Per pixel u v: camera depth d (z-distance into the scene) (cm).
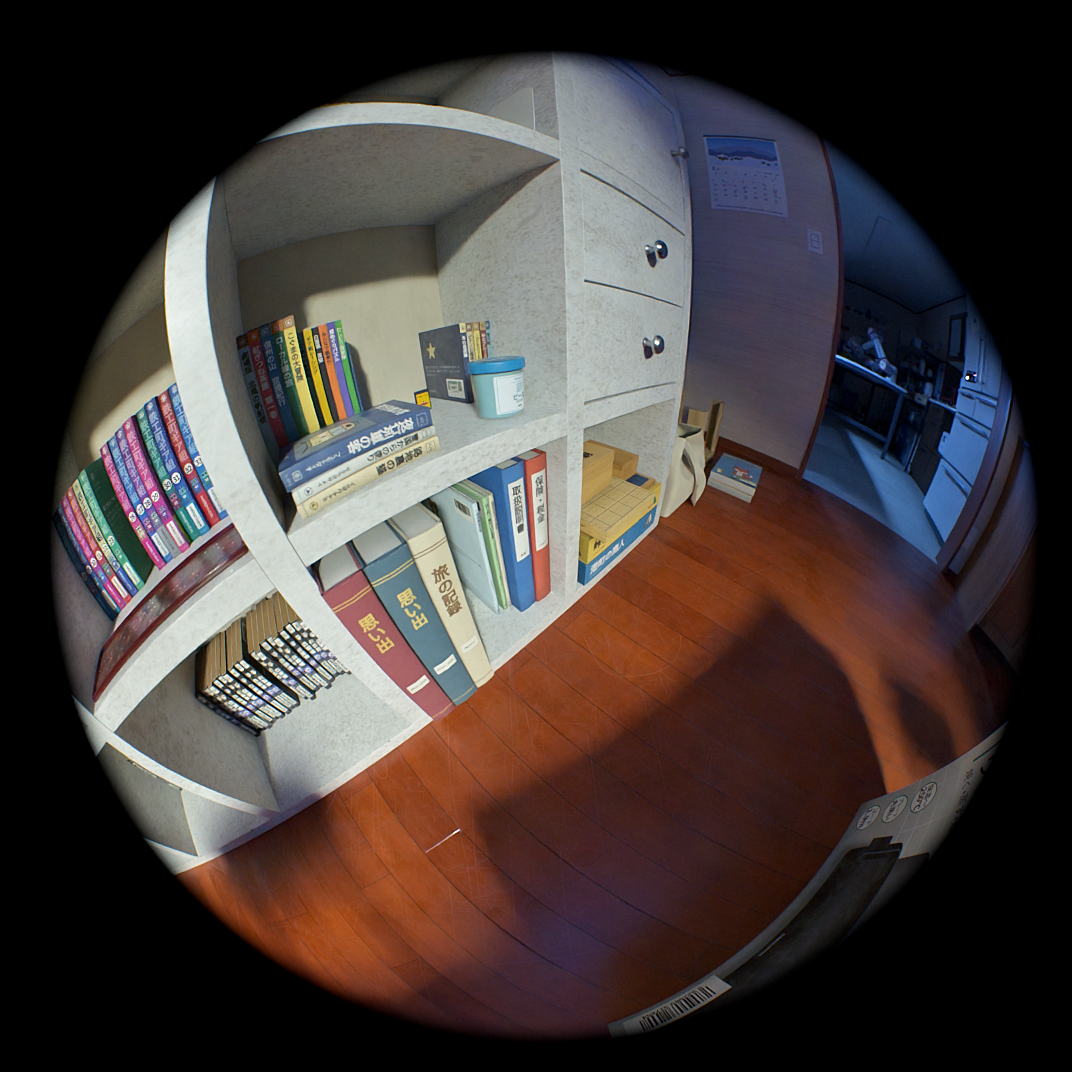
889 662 39.6
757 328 88.2
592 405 39.5
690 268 39.7
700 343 112.1
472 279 33.3
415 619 30.1
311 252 20.1
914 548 69.5
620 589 67.5
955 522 51.9
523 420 33.7
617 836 30.1
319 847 23.1
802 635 52.5
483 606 60.8
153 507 13.3
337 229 19.6
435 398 47.7
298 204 9.1
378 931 13.3
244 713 30.6
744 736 39.2
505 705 48.2
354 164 7.3
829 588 61.5
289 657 37.6
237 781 19.7
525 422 33.0
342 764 34.3
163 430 11.8
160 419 10.9
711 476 100.3
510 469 40.1
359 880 20.6
